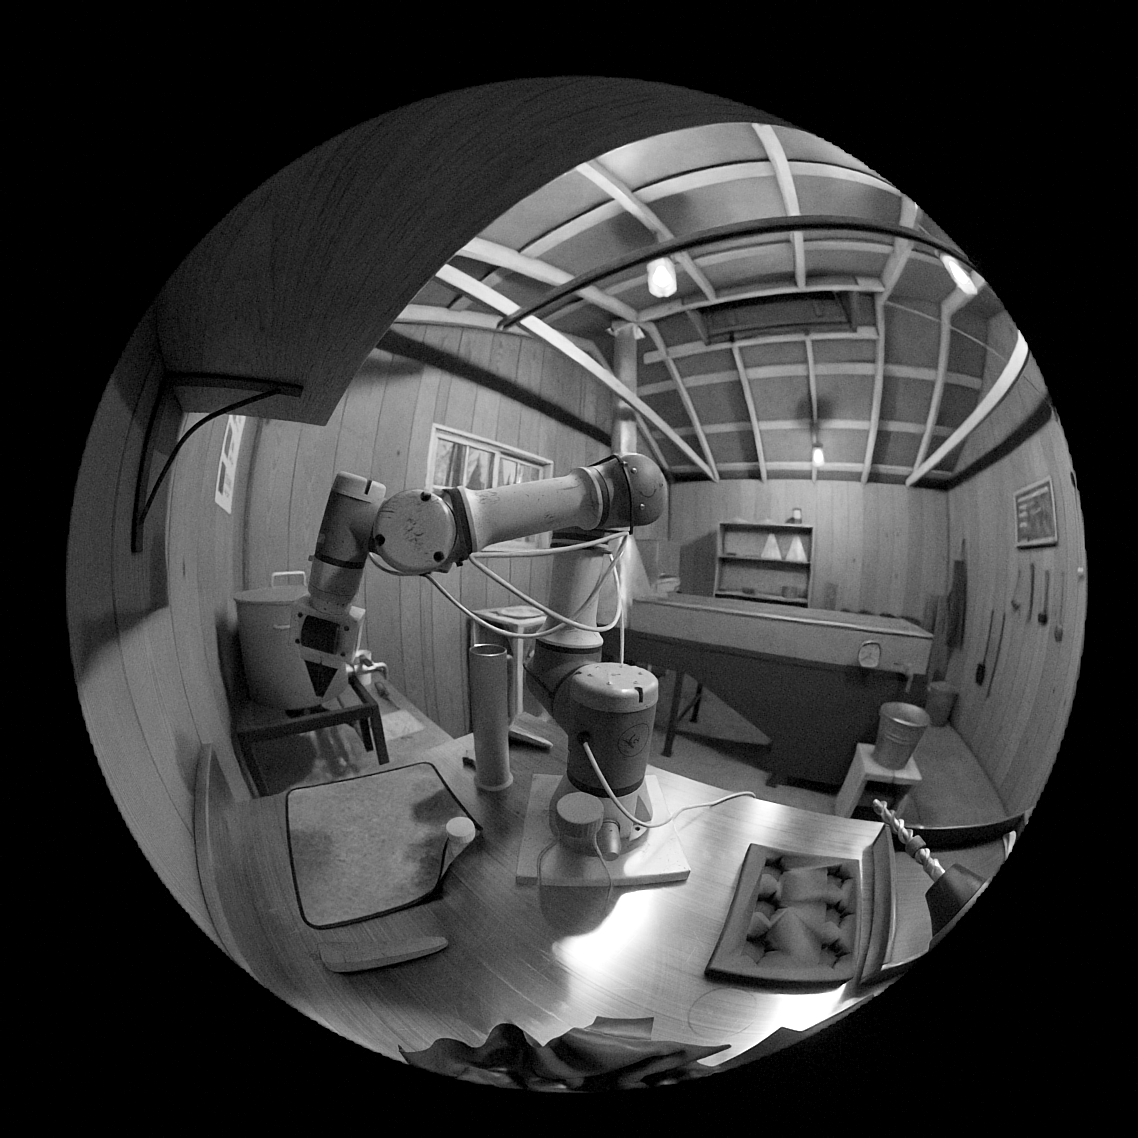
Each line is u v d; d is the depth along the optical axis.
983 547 1.278
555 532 0.400
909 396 1.473
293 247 0.056
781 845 0.269
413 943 0.135
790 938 0.127
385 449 1.335
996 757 0.636
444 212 0.071
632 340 2.152
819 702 1.301
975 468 1.269
